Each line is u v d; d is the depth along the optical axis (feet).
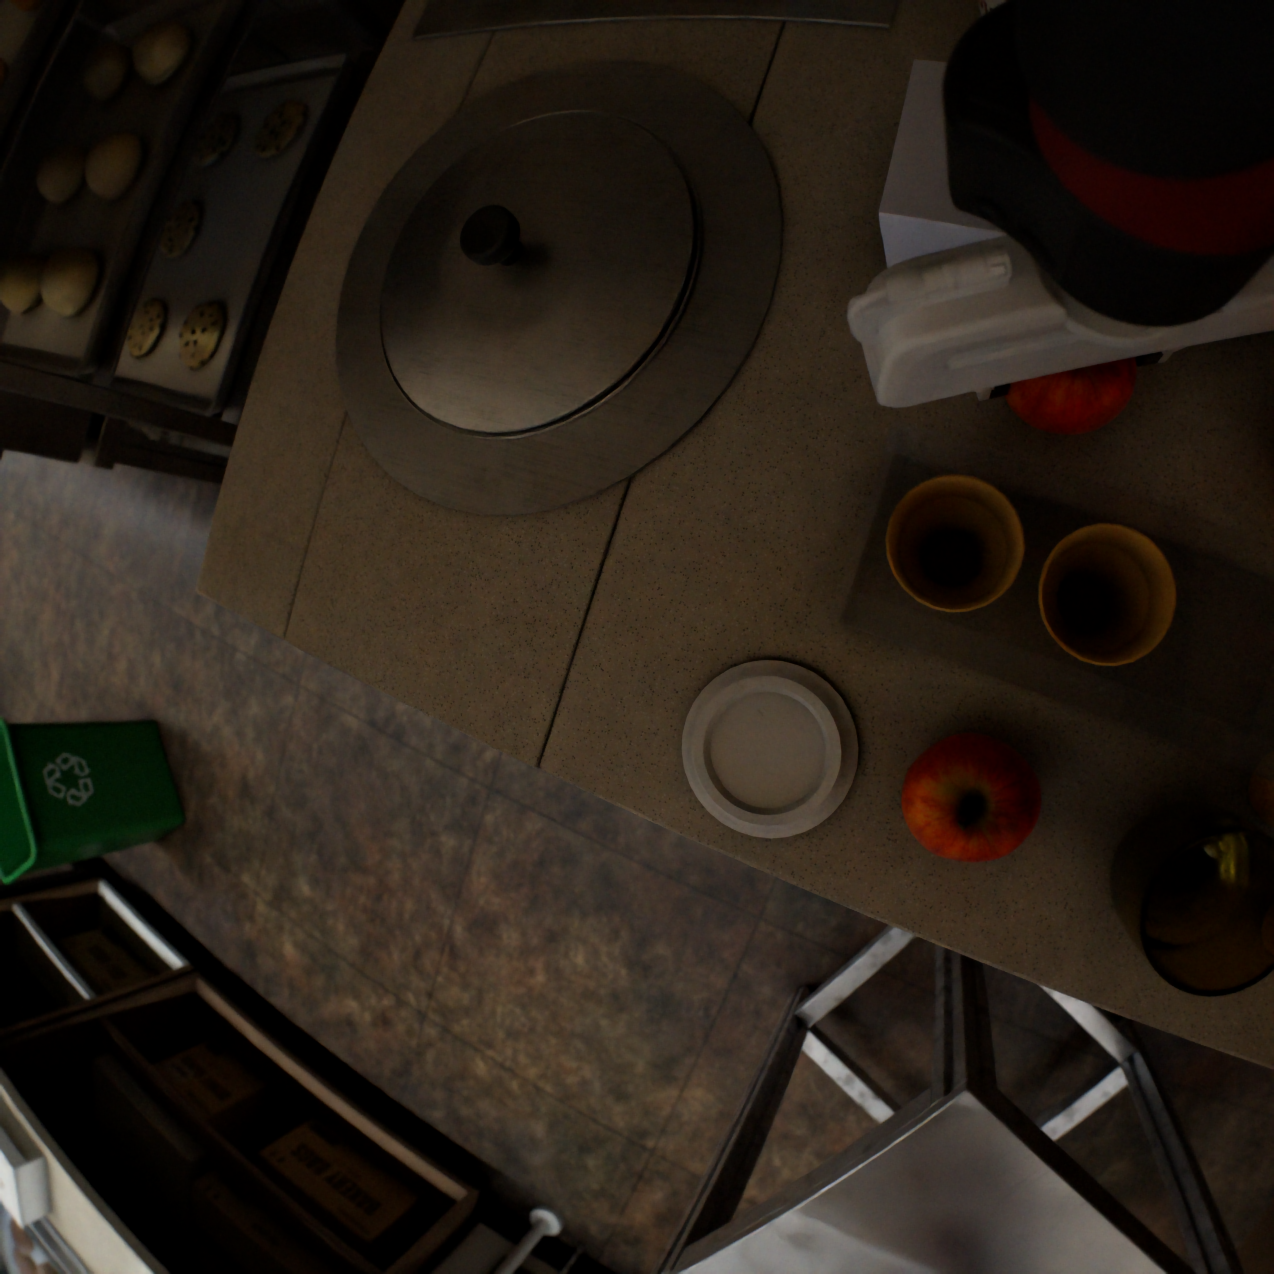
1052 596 1.031
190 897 6.456
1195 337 0.816
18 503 8.149
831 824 1.320
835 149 1.319
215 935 6.308
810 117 1.338
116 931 6.426
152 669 6.685
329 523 1.808
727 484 1.408
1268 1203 2.934
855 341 1.311
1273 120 0.276
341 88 2.300
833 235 1.324
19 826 5.568
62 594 7.519
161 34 1.804
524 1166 4.949
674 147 1.444
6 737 5.087
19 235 2.273
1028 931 1.172
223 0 1.889
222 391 2.432
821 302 1.336
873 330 0.841
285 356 1.902
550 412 1.513
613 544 1.499
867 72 1.287
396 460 1.710
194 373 2.577
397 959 5.399
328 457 1.817
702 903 4.459
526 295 1.502
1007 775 1.040
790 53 1.352
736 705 1.372
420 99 1.752
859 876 1.296
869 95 1.288
